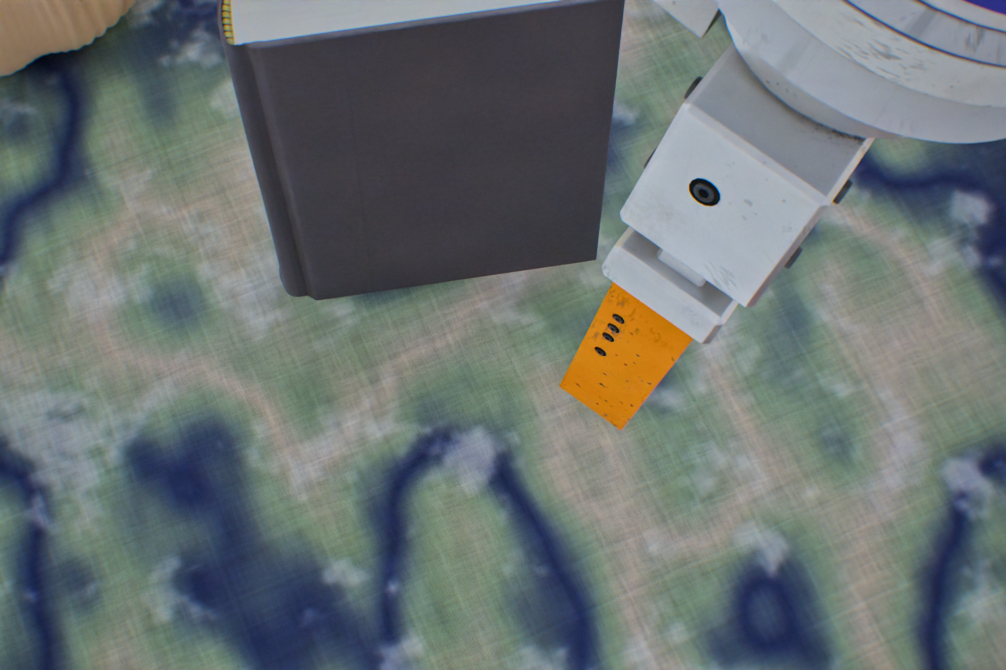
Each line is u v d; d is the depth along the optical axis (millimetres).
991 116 341
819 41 333
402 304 836
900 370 820
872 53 324
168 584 781
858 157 371
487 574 782
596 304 835
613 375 466
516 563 784
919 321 830
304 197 741
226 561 785
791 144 367
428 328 830
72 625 773
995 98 330
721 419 811
